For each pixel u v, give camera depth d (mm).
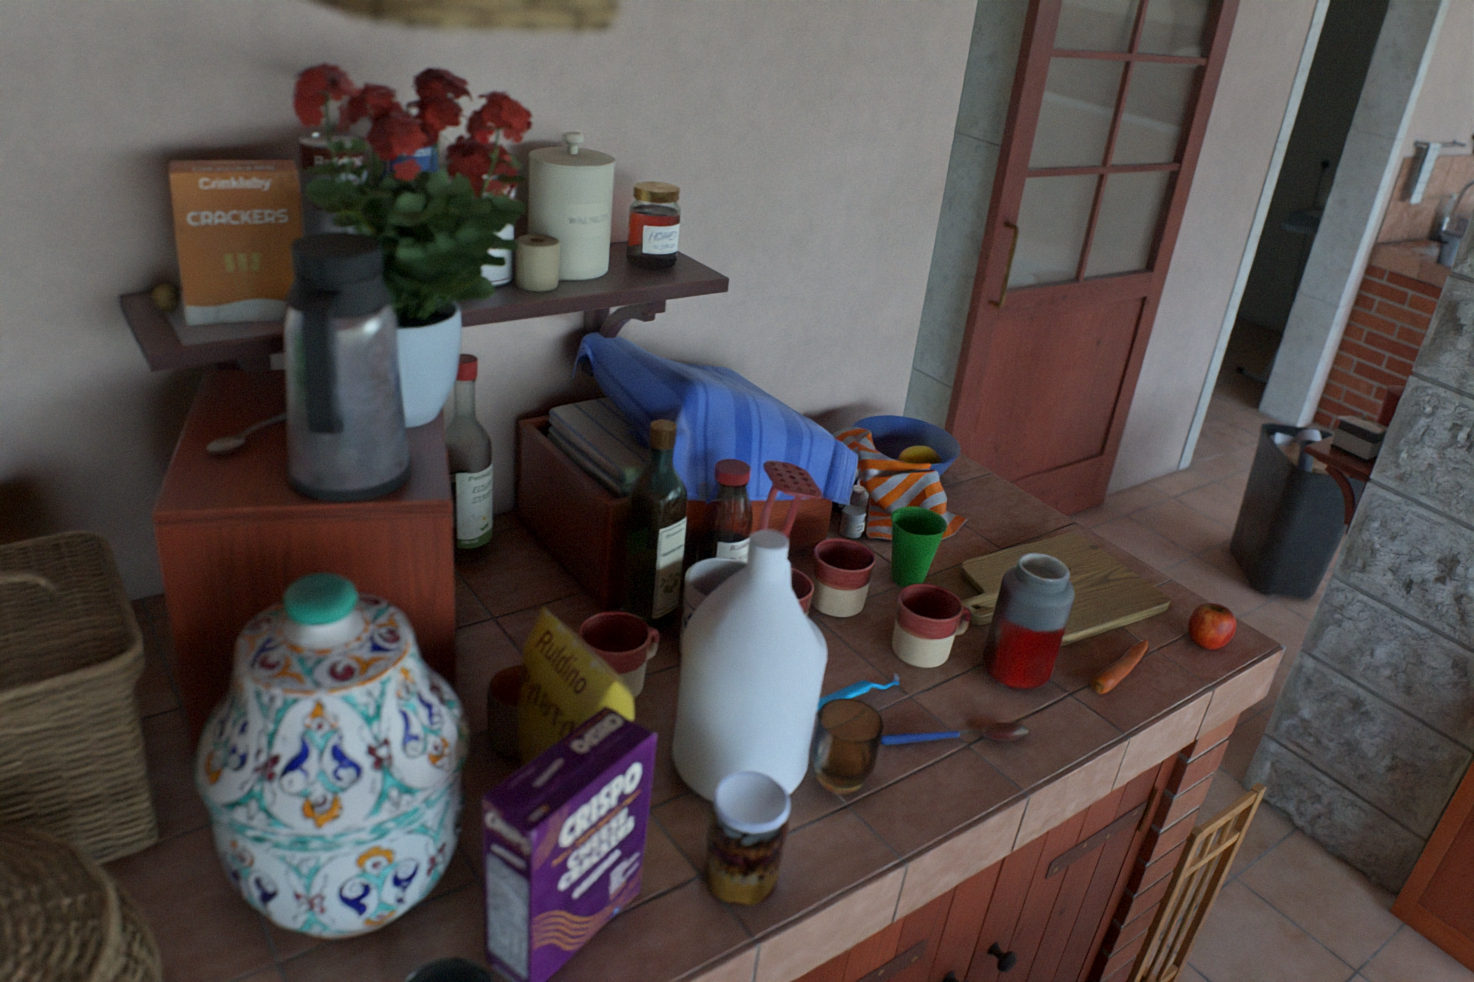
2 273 1165
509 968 970
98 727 967
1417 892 2412
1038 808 1300
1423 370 2268
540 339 1622
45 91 1116
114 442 1316
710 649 1131
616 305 1433
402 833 924
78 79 1130
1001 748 1340
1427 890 2396
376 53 1305
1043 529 1849
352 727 888
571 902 961
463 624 1449
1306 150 6107
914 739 1324
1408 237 4986
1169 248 3708
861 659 1474
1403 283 4732
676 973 1007
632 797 991
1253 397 5434
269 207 1161
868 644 1506
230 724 904
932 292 3427
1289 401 5122
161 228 1245
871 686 1399
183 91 1196
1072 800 1354
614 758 954
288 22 1230
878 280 1991
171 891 1020
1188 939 2120
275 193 1158
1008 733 1362
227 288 1181
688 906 1079
